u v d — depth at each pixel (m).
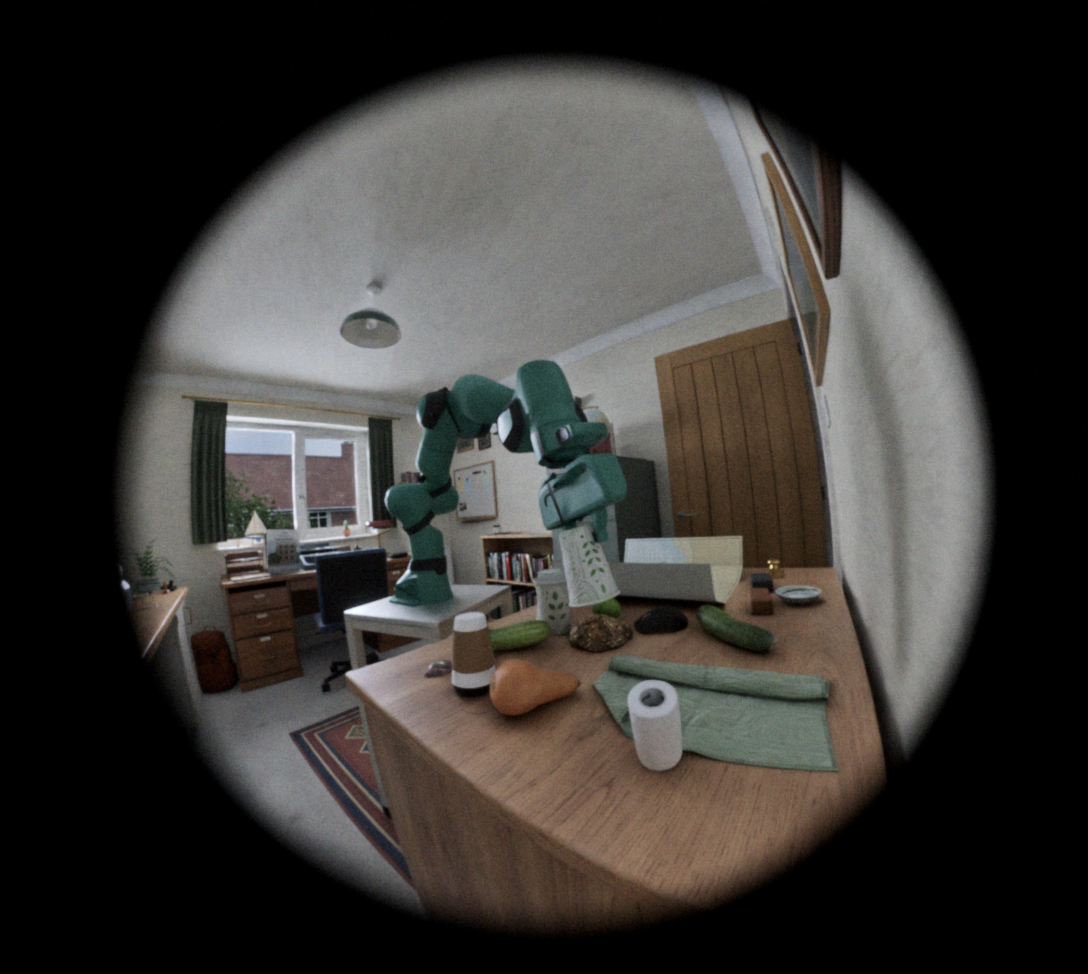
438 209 1.202
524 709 0.363
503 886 0.277
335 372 2.555
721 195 1.185
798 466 1.634
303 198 0.979
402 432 3.585
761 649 0.446
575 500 0.499
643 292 1.951
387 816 0.919
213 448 2.134
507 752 0.312
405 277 1.603
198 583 2.029
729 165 1.014
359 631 0.958
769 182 0.534
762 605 0.608
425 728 0.357
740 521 1.827
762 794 0.212
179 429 1.993
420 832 0.402
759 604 0.611
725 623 0.513
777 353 1.670
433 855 0.384
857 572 0.565
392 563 2.654
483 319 2.126
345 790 1.033
